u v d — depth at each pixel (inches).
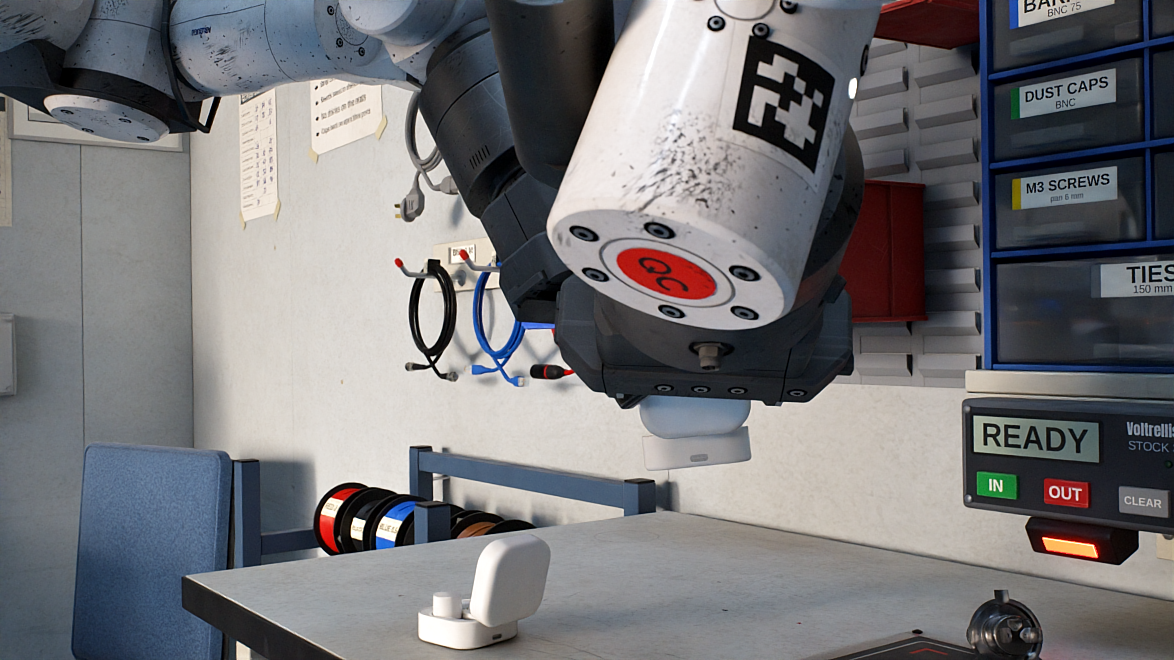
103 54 28.84
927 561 39.95
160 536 85.07
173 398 108.96
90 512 89.60
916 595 34.94
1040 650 26.63
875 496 43.98
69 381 103.59
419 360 73.40
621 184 10.51
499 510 65.80
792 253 10.81
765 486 48.70
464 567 40.04
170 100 30.18
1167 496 26.25
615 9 17.17
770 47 10.90
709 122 10.58
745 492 49.67
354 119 80.73
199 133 107.94
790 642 29.93
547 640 30.46
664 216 10.33
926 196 41.49
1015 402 29.56
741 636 30.58
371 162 78.73
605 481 54.39
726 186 10.41
